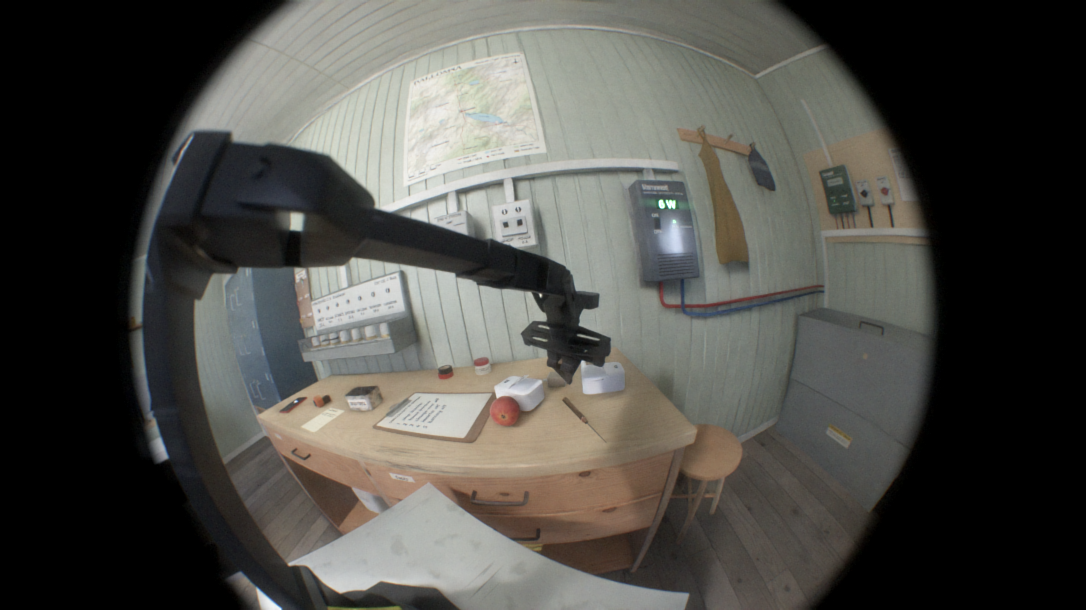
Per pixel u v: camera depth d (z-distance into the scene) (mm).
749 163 607
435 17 339
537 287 264
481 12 381
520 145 731
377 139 727
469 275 189
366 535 192
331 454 401
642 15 340
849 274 423
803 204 643
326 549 129
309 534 476
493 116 704
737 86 520
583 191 764
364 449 374
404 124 713
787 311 795
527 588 143
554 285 271
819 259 672
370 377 870
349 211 74
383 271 849
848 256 405
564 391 583
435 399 614
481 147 736
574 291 309
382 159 750
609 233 796
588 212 778
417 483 386
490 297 852
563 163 710
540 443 391
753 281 780
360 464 393
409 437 433
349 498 741
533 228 739
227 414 786
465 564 178
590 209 776
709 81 553
